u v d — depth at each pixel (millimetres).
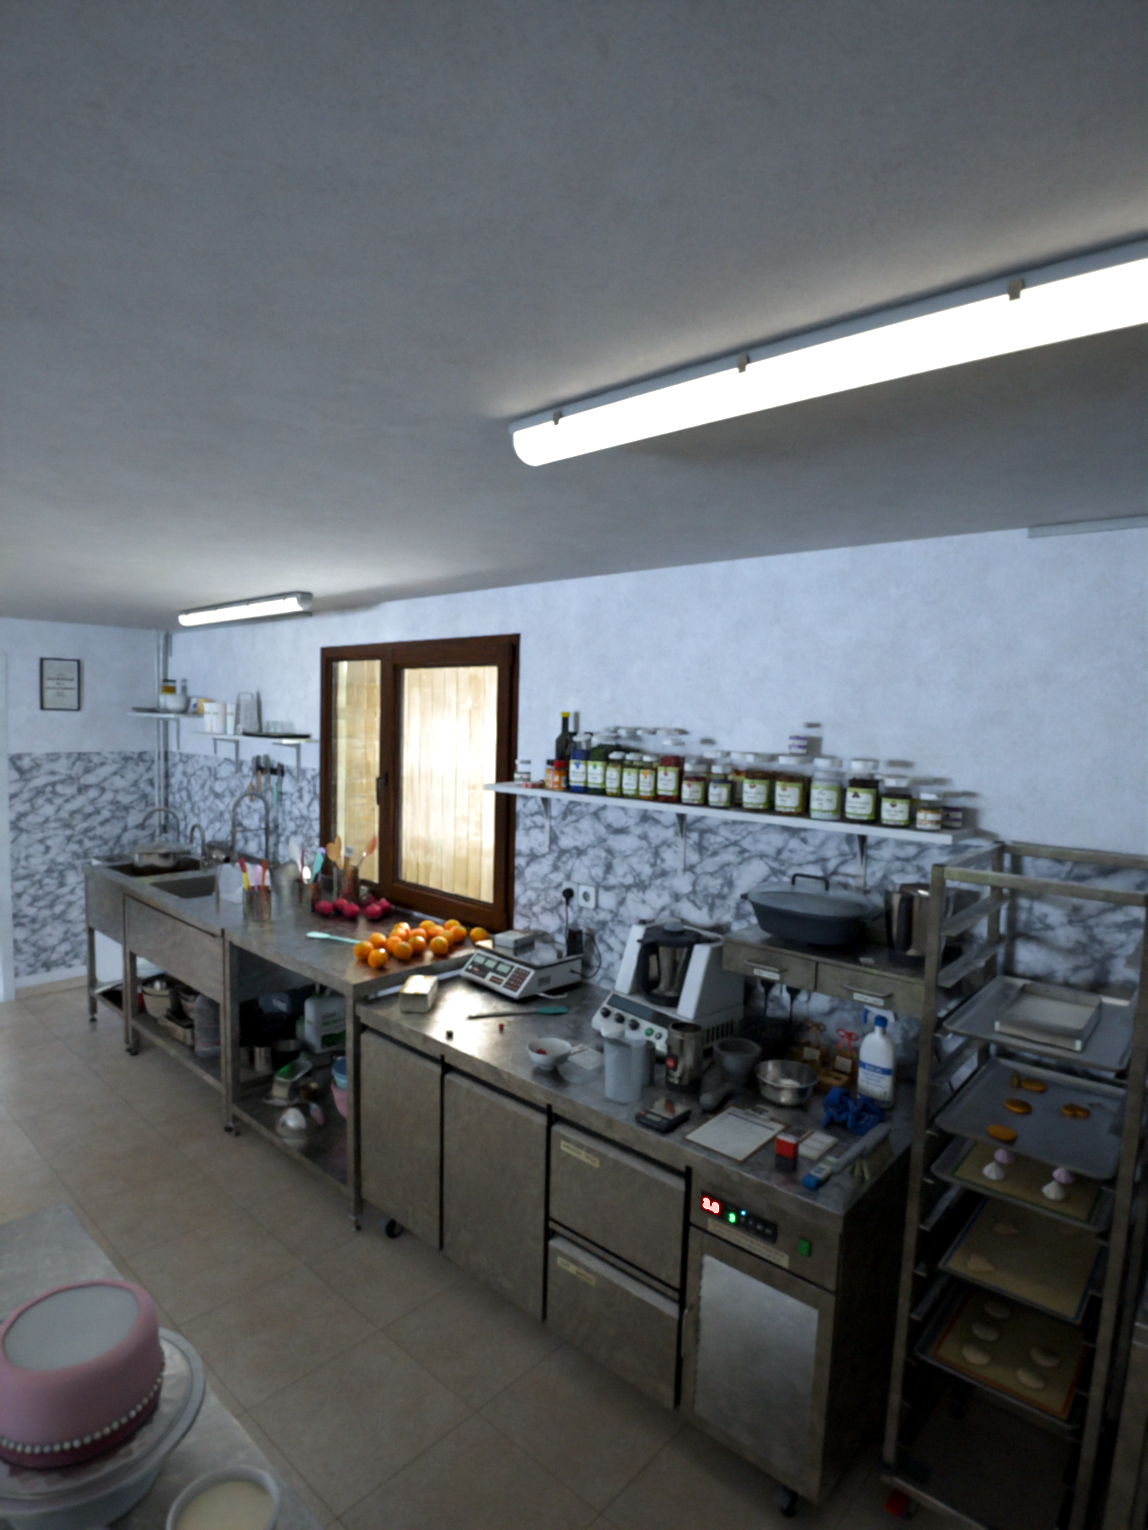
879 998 2000
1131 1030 1659
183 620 4228
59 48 571
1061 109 611
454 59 590
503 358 1127
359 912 3571
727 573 2559
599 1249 2041
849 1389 1730
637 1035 2381
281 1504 887
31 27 549
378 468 1664
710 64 589
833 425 1347
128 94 622
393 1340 2289
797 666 2412
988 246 809
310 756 4227
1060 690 1951
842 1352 1676
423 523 2152
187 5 537
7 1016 4563
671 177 726
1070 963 1950
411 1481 1838
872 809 2105
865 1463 1905
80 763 5039
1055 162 674
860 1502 1799
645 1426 2016
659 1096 2098
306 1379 2130
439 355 1121
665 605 2720
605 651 2897
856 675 2293
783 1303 1699
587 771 2744
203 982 3503
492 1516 1756
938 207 750
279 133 673
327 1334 2299
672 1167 1910
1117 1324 1752
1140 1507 1352
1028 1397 1573
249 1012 4161
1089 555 1897
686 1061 2101
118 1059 4080
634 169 716
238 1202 2924
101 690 5107
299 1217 2853
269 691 4493
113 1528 841
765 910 2221
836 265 862
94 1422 827
